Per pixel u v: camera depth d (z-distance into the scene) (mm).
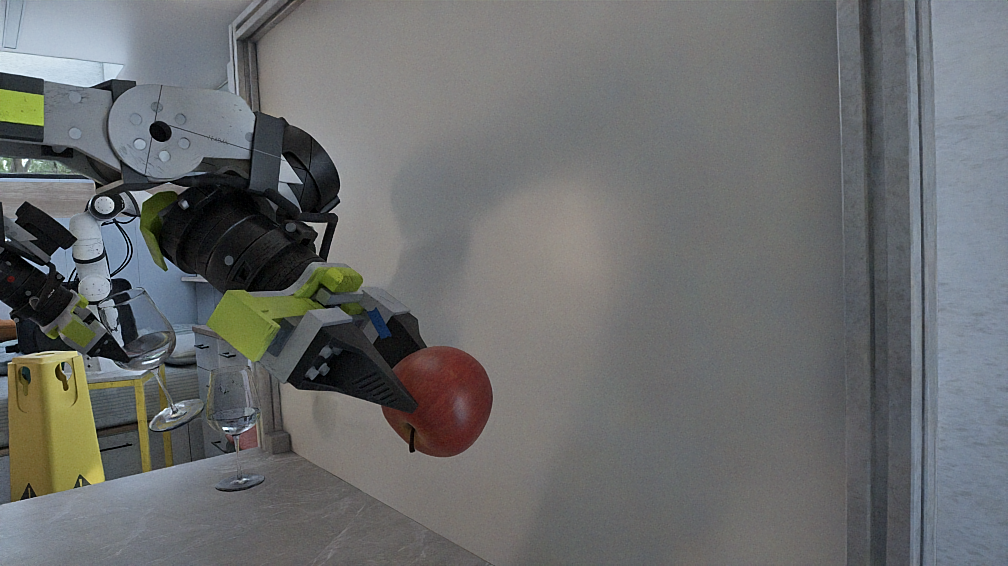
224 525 911
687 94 509
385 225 898
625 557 599
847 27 375
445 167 775
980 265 606
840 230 426
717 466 514
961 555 635
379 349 433
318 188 439
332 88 995
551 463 669
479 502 775
